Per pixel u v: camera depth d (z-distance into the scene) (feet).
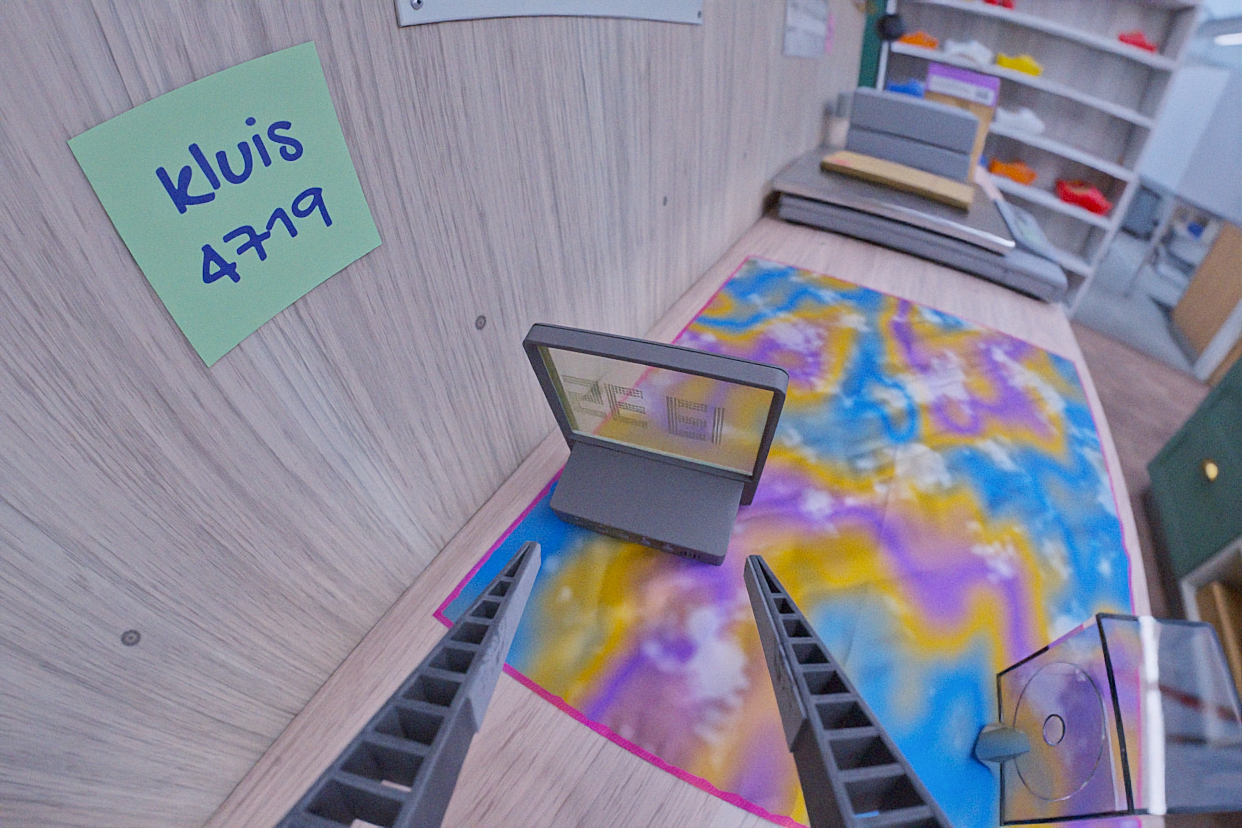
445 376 0.681
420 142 0.483
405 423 0.640
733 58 1.121
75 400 0.246
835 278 1.485
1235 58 6.276
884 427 0.971
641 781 0.527
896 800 0.210
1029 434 0.928
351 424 0.554
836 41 2.260
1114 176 4.763
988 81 2.209
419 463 0.692
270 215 0.363
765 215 1.938
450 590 0.747
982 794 0.436
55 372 0.224
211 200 0.304
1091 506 0.755
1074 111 4.627
